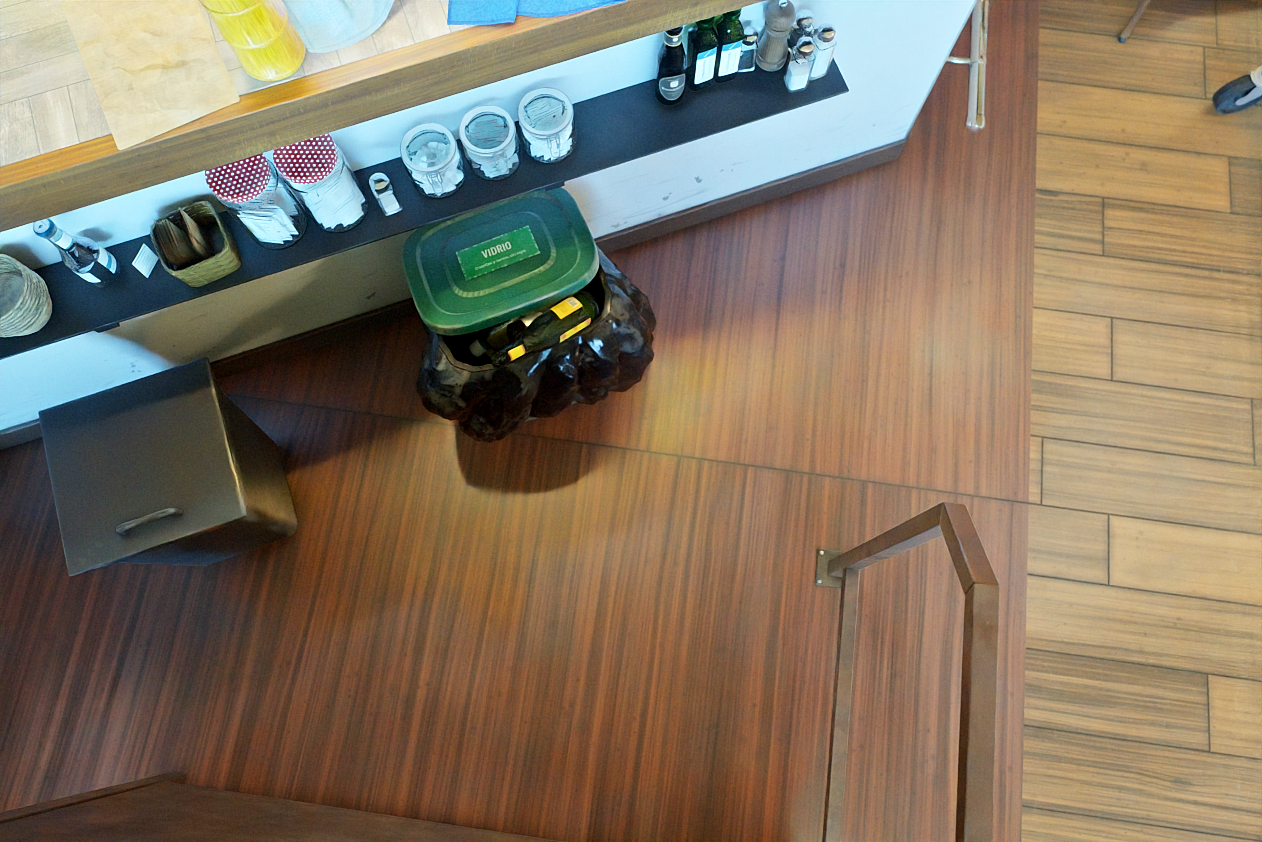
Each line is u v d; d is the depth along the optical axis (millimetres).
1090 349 2183
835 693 1794
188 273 1486
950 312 2208
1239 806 1910
